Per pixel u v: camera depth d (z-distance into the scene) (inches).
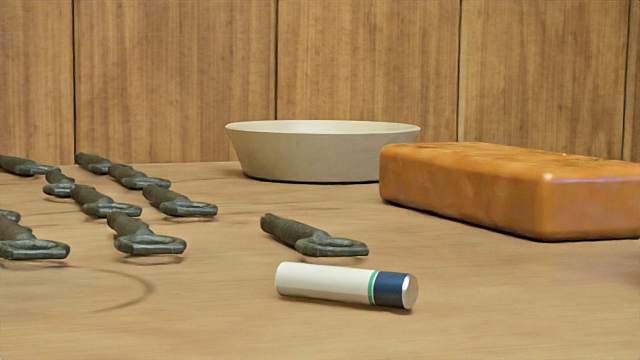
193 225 22.54
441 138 37.87
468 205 22.70
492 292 16.64
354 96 36.75
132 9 34.26
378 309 15.48
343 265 18.56
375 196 27.15
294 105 36.14
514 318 15.07
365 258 19.19
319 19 36.10
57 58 33.70
